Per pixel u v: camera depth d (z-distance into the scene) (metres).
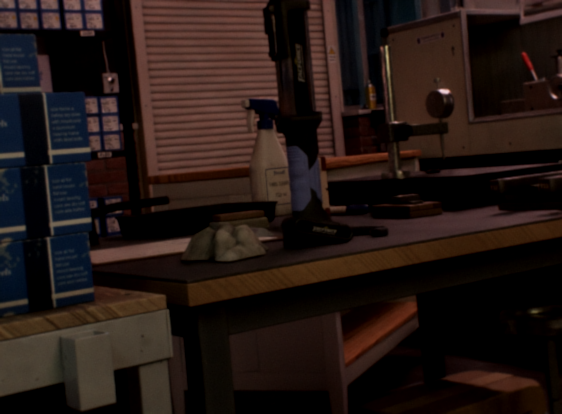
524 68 4.313
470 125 3.939
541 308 1.806
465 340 4.184
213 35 5.159
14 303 0.977
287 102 1.297
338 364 2.977
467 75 3.933
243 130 5.257
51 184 1.002
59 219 1.006
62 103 1.011
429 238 1.266
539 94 3.821
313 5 5.561
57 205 1.005
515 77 4.360
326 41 5.580
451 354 4.180
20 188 0.983
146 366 1.012
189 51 5.071
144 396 1.010
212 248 1.230
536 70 4.260
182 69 5.053
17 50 1.076
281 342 3.051
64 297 1.008
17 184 0.981
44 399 4.062
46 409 3.883
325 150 5.586
